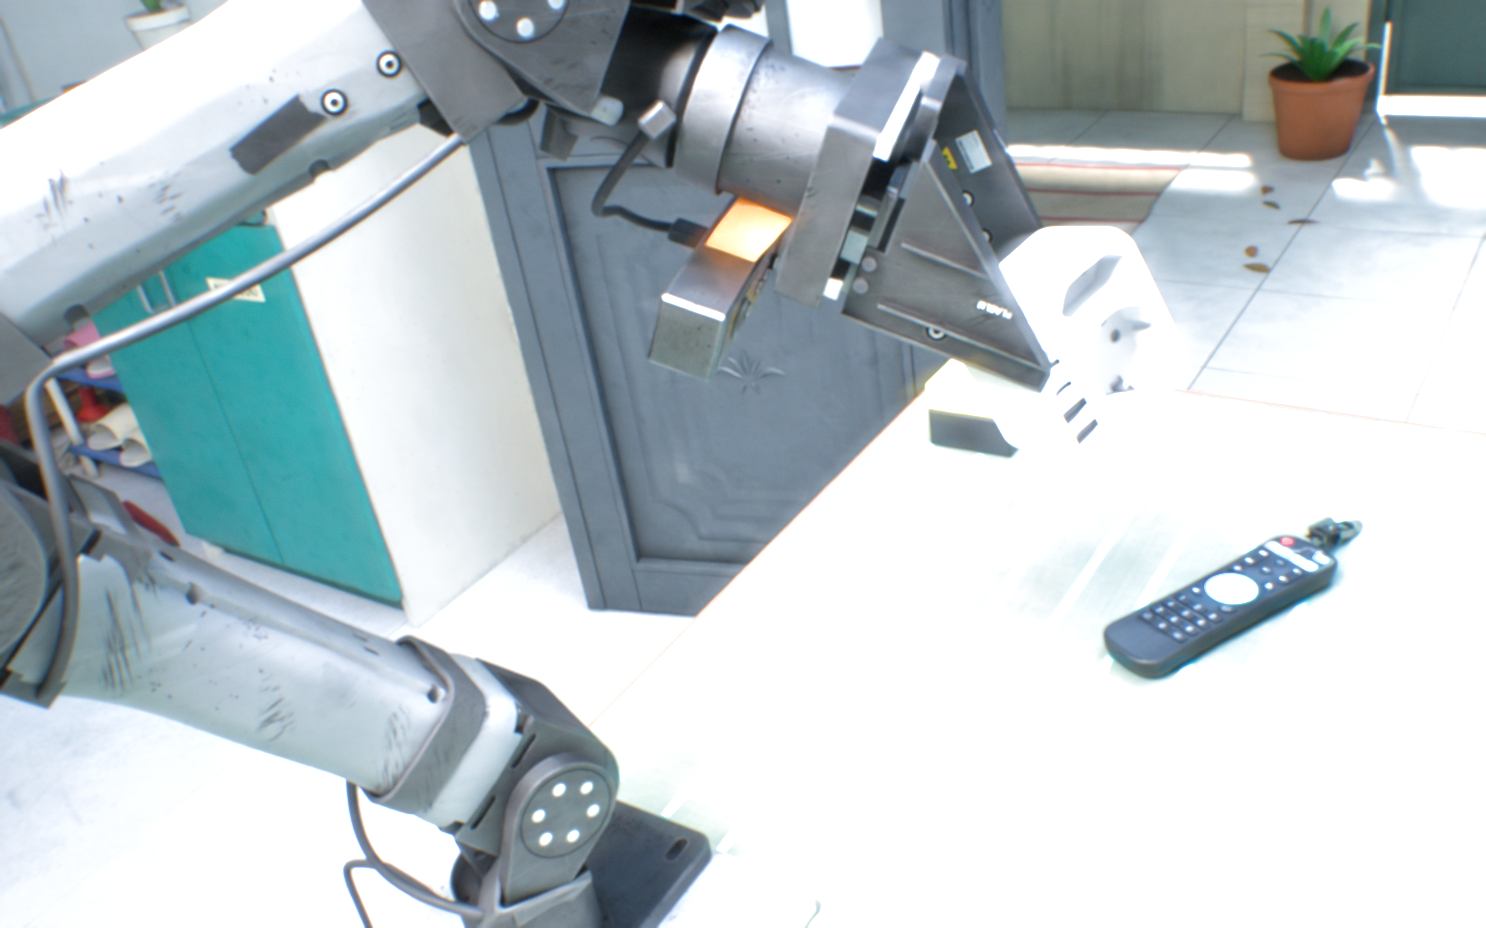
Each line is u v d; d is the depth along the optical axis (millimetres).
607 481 2094
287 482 2239
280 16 395
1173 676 766
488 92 430
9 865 1928
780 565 921
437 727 511
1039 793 702
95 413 3070
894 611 857
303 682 474
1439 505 870
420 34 413
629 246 1872
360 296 2062
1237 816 670
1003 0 4246
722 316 479
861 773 734
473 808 535
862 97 460
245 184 403
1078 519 916
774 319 1863
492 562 2424
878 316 486
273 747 478
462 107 427
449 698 515
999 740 741
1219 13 3910
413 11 409
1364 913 610
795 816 714
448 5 415
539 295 1944
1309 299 2890
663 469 2070
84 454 2927
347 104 410
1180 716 737
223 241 1975
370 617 2350
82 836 1959
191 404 2284
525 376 2410
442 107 423
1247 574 808
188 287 2095
